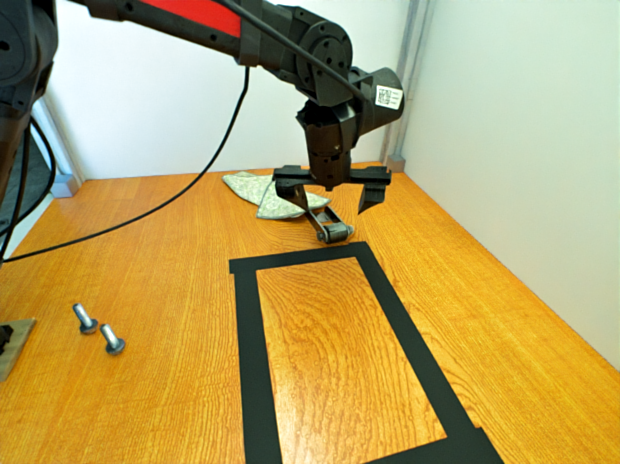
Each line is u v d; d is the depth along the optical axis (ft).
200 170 2.549
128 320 1.391
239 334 1.359
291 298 1.536
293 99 2.386
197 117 2.297
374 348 1.336
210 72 2.142
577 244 1.401
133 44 1.947
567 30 1.338
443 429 1.092
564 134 1.400
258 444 1.029
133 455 0.990
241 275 1.645
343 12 2.117
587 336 1.405
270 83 2.277
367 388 1.196
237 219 2.054
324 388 1.188
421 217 2.178
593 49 1.254
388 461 1.008
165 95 2.160
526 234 1.644
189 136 2.365
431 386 1.214
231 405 1.124
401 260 1.803
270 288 1.583
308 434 1.060
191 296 1.517
